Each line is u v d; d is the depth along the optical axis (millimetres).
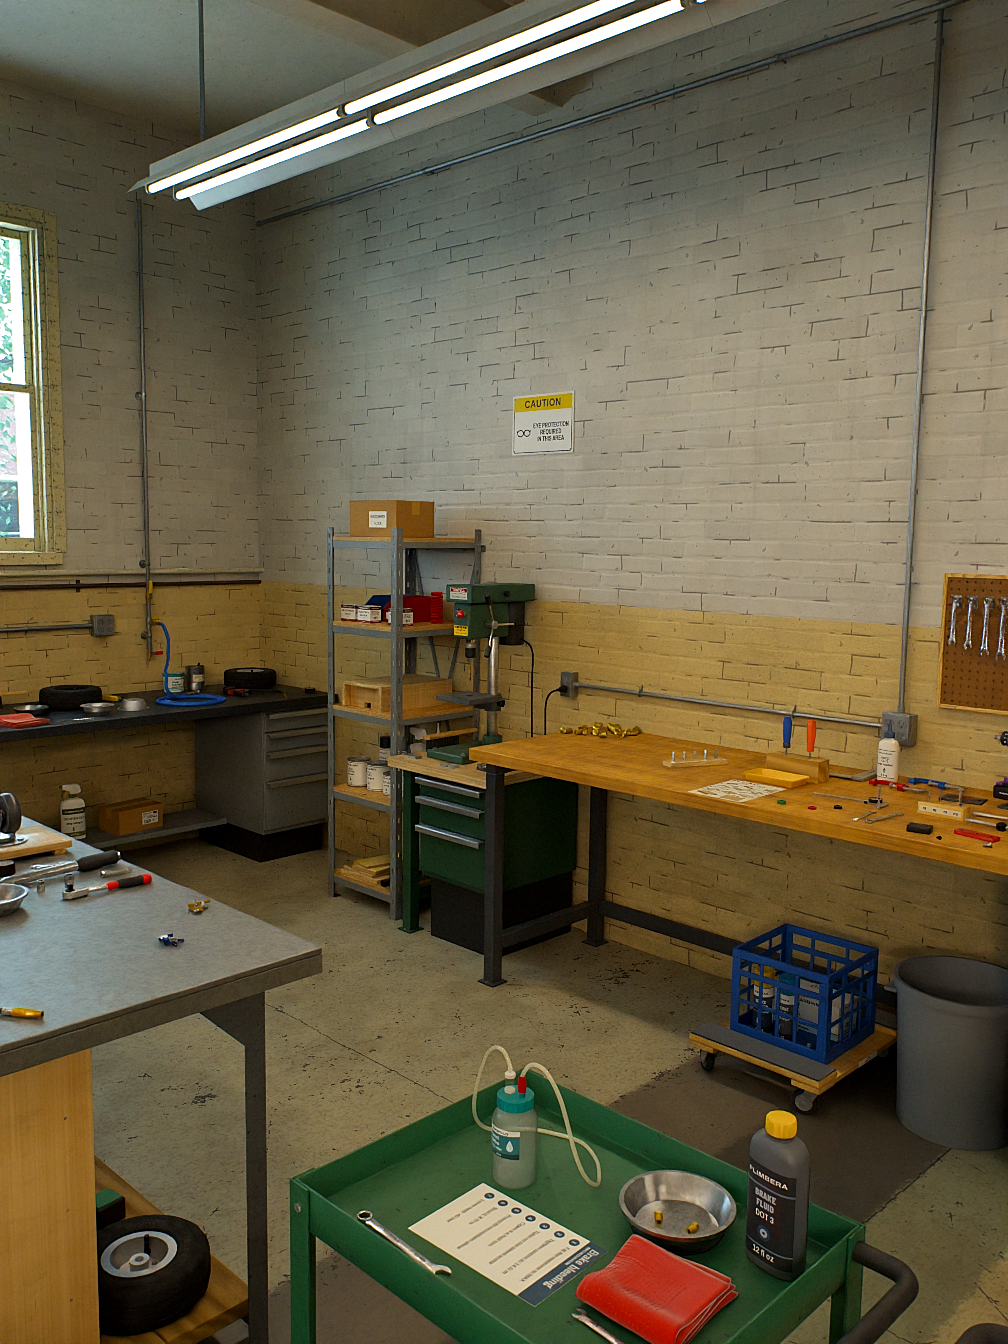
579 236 4558
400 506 4895
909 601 3688
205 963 2113
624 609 4540
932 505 3630
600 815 4601
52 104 5298
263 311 6124
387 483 5508
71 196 5402
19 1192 1917
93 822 5779
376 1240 1360
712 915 4351
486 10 4324
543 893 4668
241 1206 2827
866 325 3740
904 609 3694
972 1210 2856
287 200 5899
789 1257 1353
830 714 3937
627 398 4451
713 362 4162
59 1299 1988
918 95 3563
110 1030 1898
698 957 4413
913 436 3633
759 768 3729
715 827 4311
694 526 4275
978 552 3539
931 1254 2678
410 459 5377
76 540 5577
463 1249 1411
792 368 3940
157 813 5712
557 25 2876
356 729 5826
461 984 4238
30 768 5519
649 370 4366
